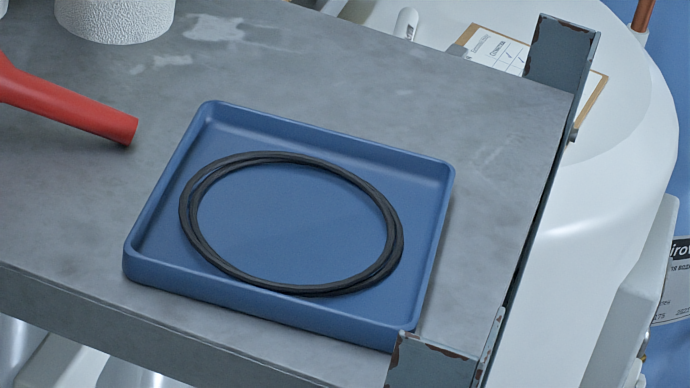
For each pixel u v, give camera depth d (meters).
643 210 1.018
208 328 0.559
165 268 0.561
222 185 0.630
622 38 1.135
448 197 0.632
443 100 0.725
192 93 0.690
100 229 0.595
